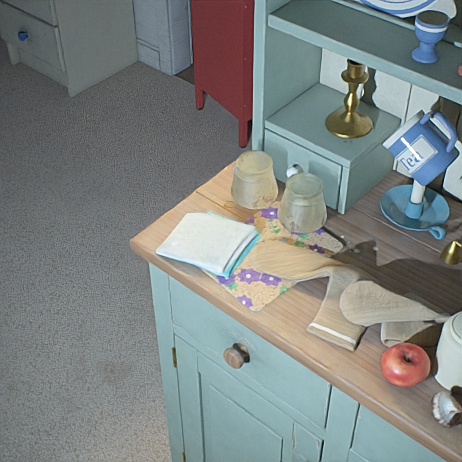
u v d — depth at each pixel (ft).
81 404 6.856
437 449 3.351
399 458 3.726
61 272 8.082
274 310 3.898
